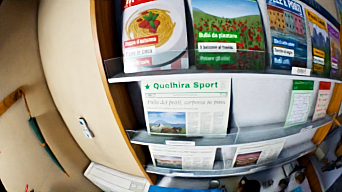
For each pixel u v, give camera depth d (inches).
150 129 18.37
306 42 9.03
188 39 13.69
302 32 8.77
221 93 15.34
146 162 23.13
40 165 14.85
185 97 16.28
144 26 12.69
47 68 20.90
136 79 12.69
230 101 16.41
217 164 21.88
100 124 24.91
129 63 14.33
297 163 19.55
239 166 19.88
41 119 20.48
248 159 19.05
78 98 22.65
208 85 15.41
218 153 21.82
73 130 30.59
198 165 20.79
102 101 21.41
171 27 12.31
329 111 11.31
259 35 10.29
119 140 26.19
